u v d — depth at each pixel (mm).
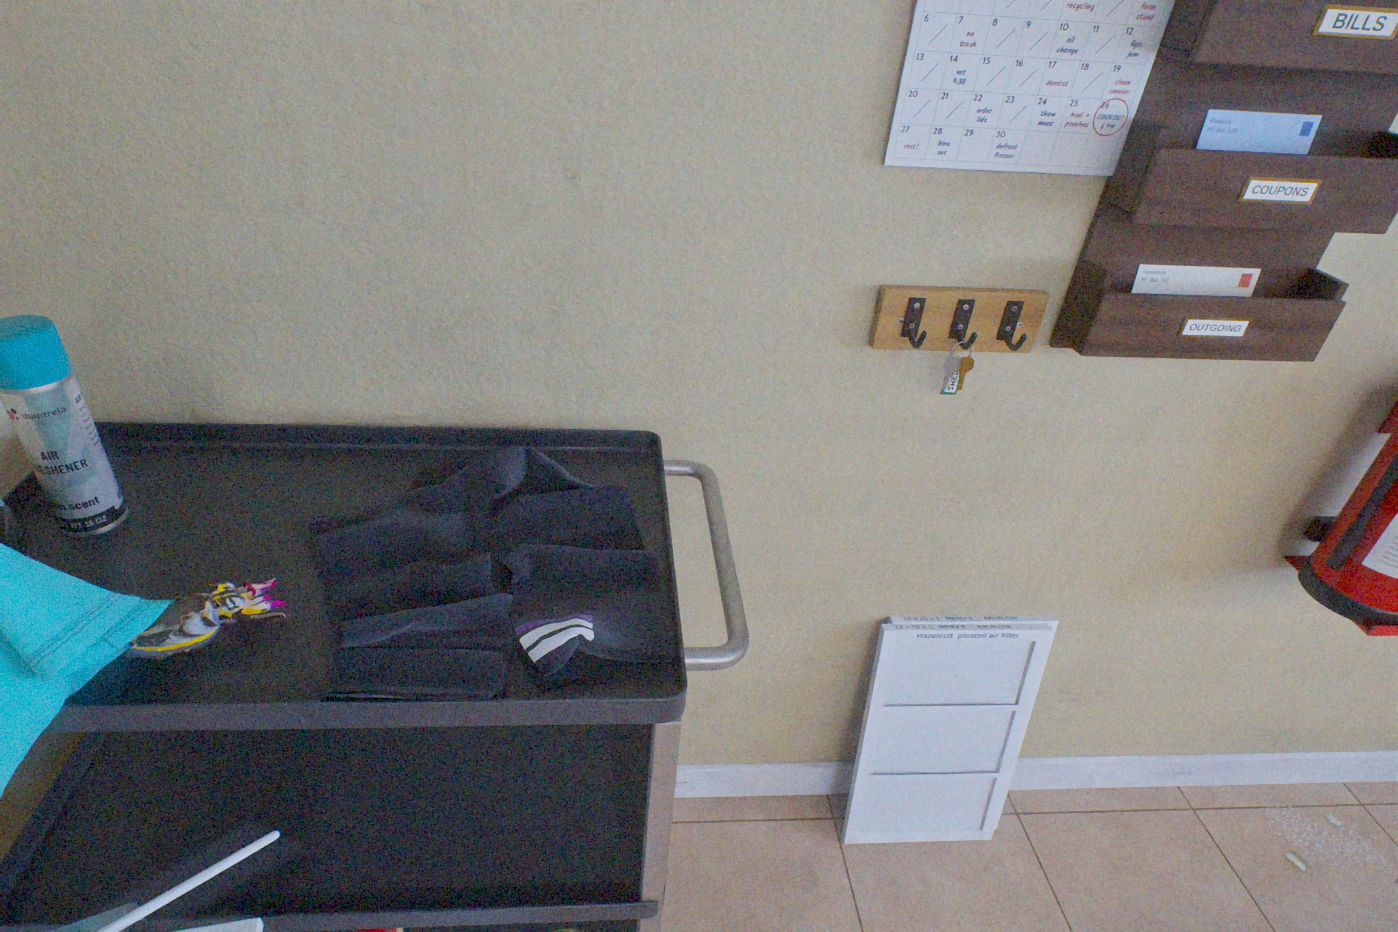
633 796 1023
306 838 951
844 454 1169
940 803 1509
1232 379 1140
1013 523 1263
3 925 824
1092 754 1617
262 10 817
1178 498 1257
